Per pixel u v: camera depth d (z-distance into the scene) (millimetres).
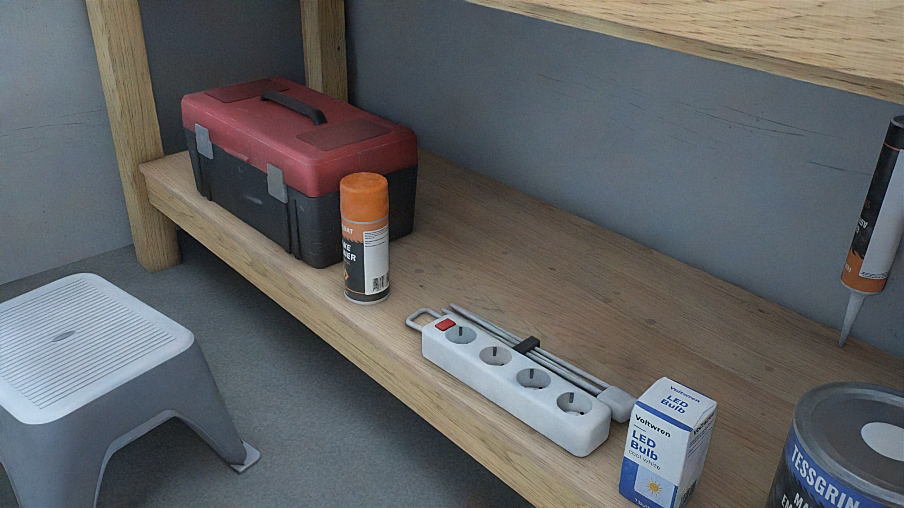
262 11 1707
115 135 1481
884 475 587
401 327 1016
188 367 1008
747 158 1111
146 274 1590
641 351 982
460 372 910
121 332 1028
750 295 1109
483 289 1105
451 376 927
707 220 1194
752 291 1174
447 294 1091
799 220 1082
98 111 1545
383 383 1035
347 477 1107
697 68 1126
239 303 1503
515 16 1358
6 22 1376
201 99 1272
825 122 1012
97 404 914
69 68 1477
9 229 1513
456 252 1201
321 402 1250
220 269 1616
